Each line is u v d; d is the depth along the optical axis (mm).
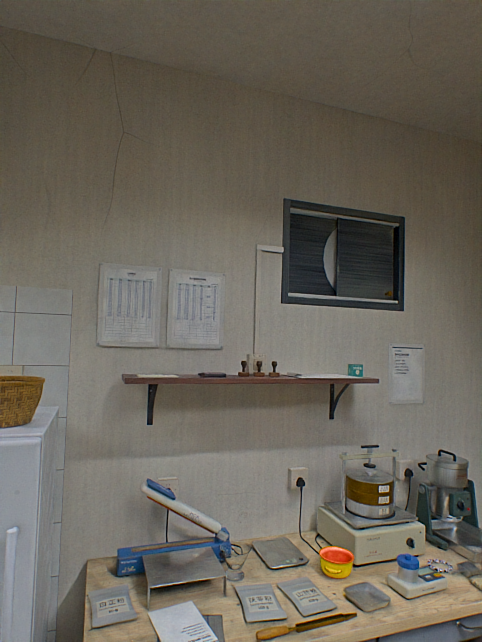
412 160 2207
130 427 1690
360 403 2046
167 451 1734
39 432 1116
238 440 1836
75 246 1648
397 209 2163
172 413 1747
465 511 1861
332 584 1493
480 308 2322
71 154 1657
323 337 1993
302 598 1375
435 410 2193
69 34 1628
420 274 2195
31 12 1524
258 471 1861
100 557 1634
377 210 2122
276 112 1958
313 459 1951
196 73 1838
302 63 1755
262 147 1928
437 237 2242
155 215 1755
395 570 1600
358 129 2104
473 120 2149
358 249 2092
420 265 2198
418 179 2215
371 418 2063
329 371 1997
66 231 1640
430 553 1742
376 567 1618
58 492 1595
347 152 2077
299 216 2044
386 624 1291
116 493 1663
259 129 1926
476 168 2352
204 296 1803
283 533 1888
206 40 1639
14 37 1606
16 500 1023
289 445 1914
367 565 1631
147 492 1546
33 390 1203
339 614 1304
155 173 1762
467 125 2198
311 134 2015
